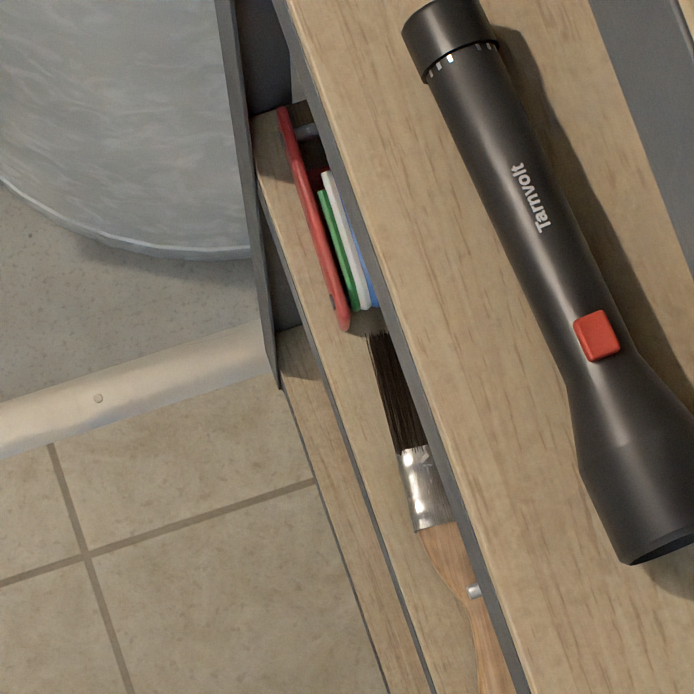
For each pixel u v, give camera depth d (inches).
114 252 56.16
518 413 21.05
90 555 54.95
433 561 34.69
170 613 54.72
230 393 55.58
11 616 54.71
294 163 35.00
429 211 21.36
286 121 35.09
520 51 21.61
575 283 20.23
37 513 55.11
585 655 20.69
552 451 21.00
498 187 20.52
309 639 54.62
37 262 56.12
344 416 35.47
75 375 55.66
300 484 55.22
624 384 19.93
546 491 20.94
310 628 54.66
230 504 55.14
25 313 55.91
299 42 22.01
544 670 20.67
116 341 55.79
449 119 20.86
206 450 55.36
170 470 55.28
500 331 21.18
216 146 46.39
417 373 21.48
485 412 21.05
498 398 21.08
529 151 20.54
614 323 20.22
